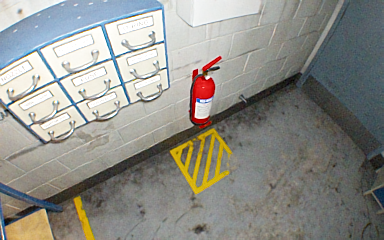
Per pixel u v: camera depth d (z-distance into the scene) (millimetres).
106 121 971
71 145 945
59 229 1214
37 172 925
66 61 376
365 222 1299
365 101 1515
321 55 1764
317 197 1462
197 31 850
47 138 501
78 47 369
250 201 1442
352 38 1380
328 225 1319
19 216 1111
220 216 1370
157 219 1336
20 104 370
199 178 1536
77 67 368
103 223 1285
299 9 1132
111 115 536
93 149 1082
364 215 1340
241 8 699
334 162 1660
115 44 420
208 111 1177
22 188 931
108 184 1460
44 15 401
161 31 464
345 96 1706
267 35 1179
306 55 1840
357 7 1180
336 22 1446
